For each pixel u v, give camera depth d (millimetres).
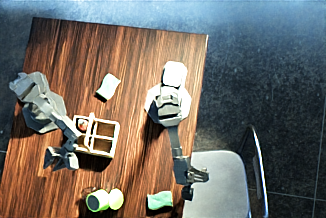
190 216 3970
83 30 4038
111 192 3739
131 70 3931
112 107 3907
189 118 3811
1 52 5091
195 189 4000
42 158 3922
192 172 3545
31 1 5132
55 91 3992
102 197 3722
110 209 3788
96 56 3989
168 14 4908
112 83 3911
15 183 3921
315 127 4552
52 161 3539
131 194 3783
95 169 3851
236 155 3990
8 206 3901
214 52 4787
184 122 3811
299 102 4606
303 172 4507
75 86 3975
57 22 4079
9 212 3893
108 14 4994
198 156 4031
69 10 5059
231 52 4764
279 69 4677
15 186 3918
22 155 3948
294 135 4567
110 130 3873
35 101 3546
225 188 3968
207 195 3980
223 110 4691
